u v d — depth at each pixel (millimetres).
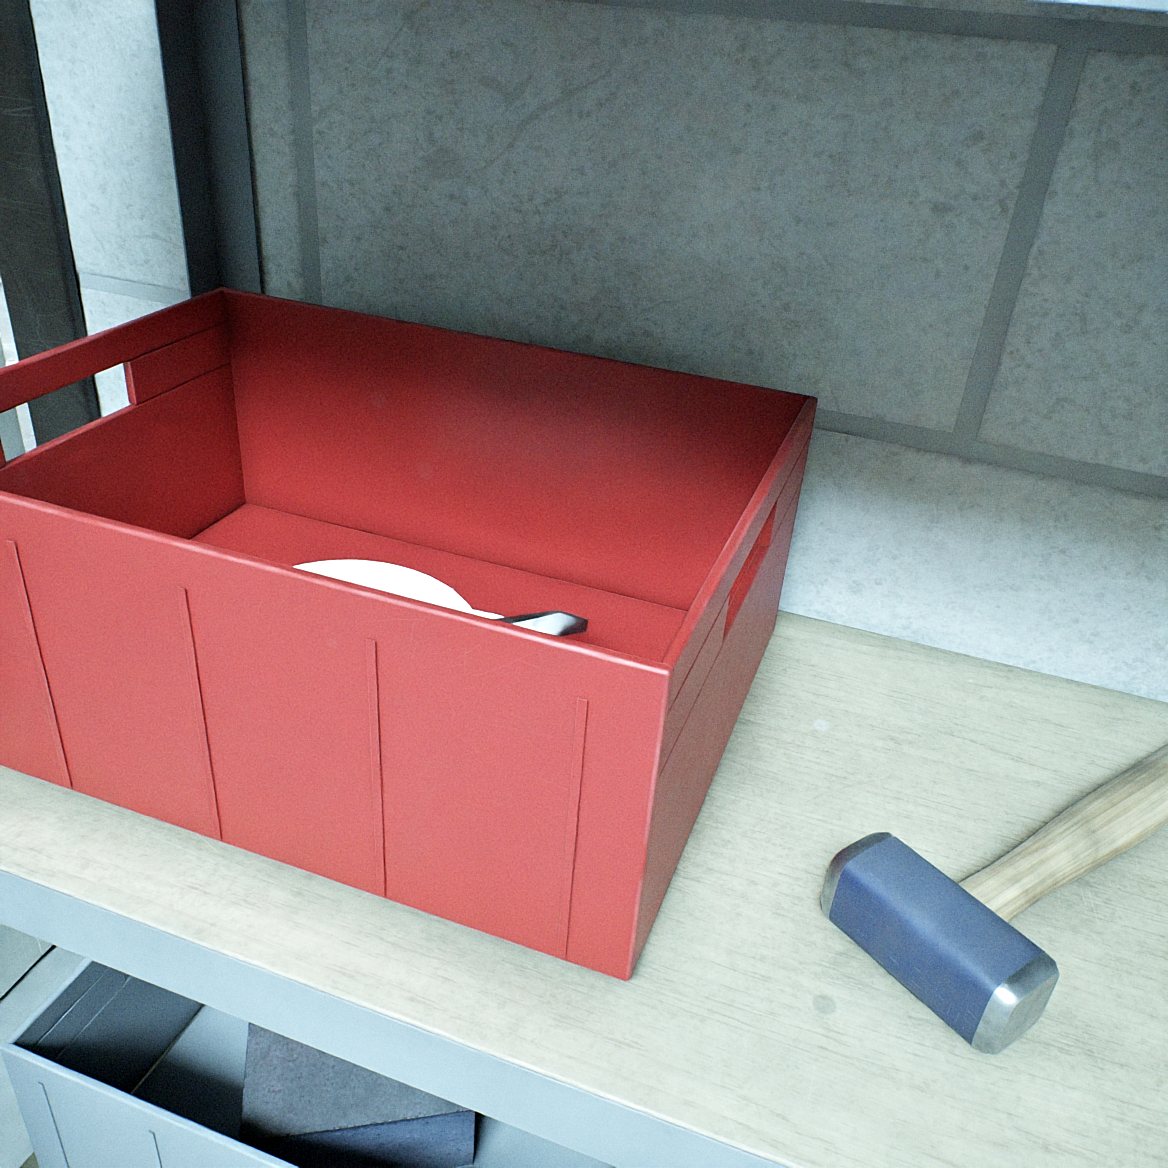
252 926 469
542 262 683
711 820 548
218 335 713
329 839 468
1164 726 646
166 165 743
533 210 669
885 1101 418
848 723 626
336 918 476
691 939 480
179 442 701
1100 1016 460
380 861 461
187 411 702
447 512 729
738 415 624
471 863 443
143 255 785
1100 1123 416
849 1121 409
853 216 607
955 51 553
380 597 393
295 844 478
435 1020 435
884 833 492
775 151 605
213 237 749
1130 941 497
